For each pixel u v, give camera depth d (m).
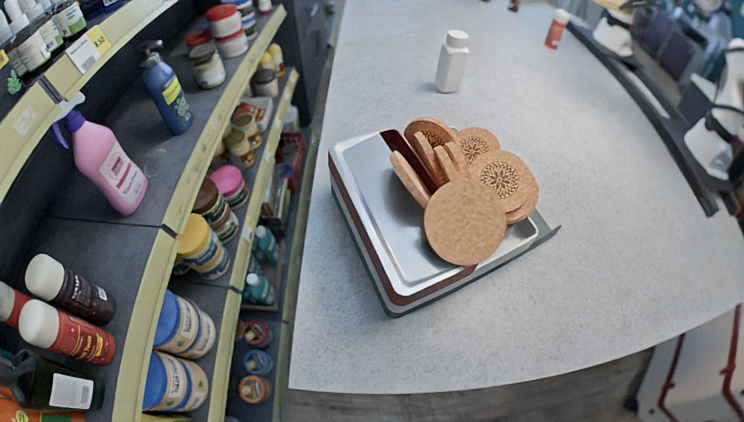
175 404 0.424
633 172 0.531
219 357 0.576
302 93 1.434
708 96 0.796
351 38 0.845
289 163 1.356
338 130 0.592
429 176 0.393
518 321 0.367
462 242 0.309
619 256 0.412
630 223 0.451
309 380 0.332
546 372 0.319
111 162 0.381
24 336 0.174
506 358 0.338
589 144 0.580
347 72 0.723
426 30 0.891
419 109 0.632
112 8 0.294
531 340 0.349
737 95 0.332
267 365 0.845
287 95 1.146
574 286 0.389
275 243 1.052
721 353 0.415
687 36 2.133
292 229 1.194
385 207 0.366
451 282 0.331
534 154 0.555
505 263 0.410
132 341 0.324
